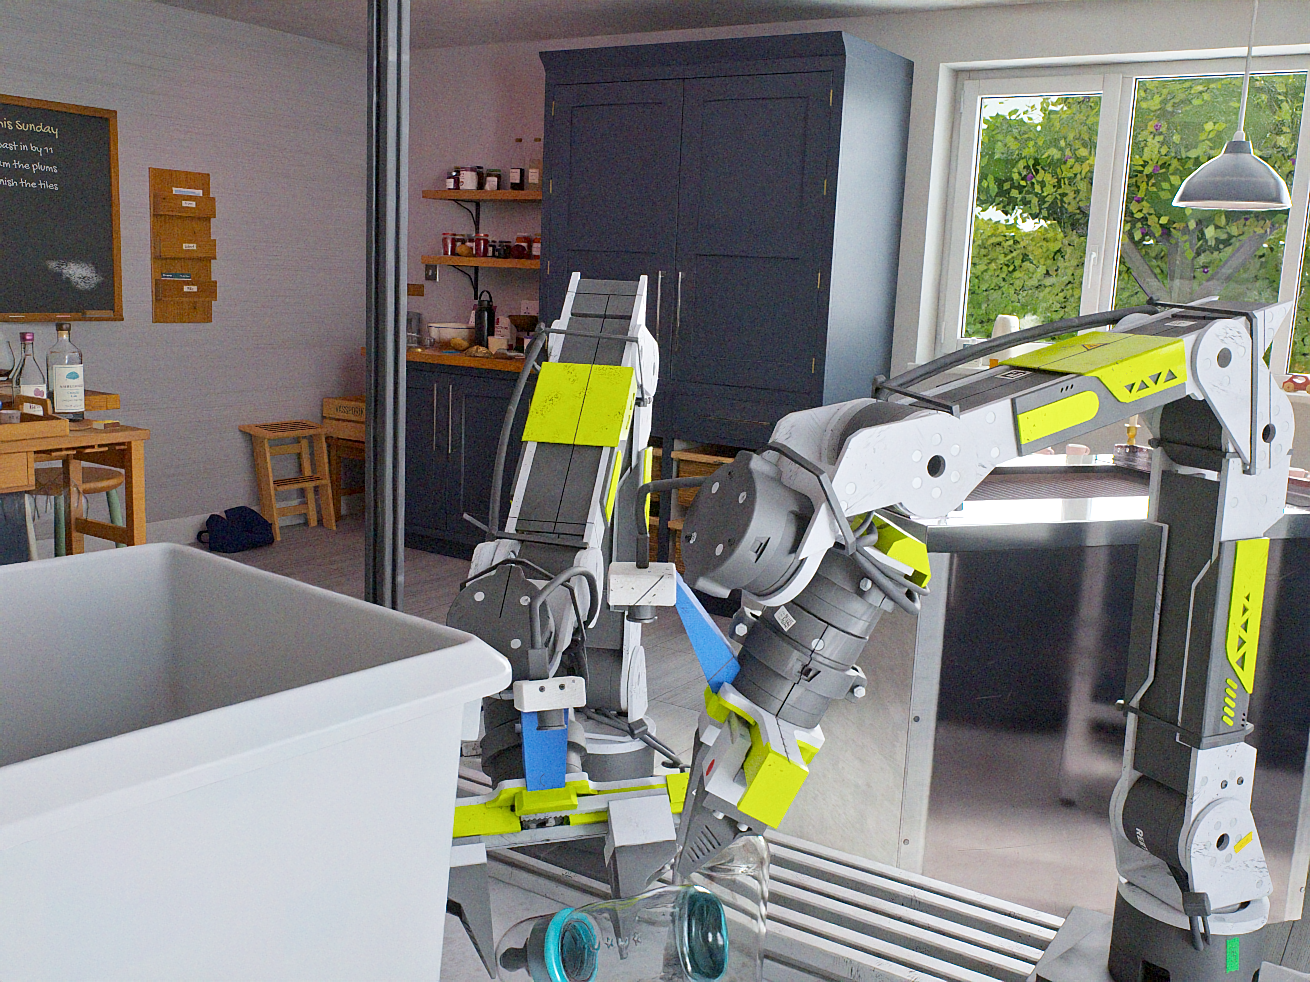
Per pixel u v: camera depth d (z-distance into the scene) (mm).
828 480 614
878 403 677
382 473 1286
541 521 859
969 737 2128
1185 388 714
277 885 533
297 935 547
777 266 4519
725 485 638
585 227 4947
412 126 6168
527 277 5891
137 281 5311
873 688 2185
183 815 489
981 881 2193
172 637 766
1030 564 2108
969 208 4884
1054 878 2251
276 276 5914
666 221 4740
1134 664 821
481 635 738
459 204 5888
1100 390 686
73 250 5043
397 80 1235
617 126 4819
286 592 689
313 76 5941
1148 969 869
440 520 5590
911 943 941
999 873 2204
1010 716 2151
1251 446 744
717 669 670
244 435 5881
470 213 6033
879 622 2162
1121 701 831
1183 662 790
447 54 5993
